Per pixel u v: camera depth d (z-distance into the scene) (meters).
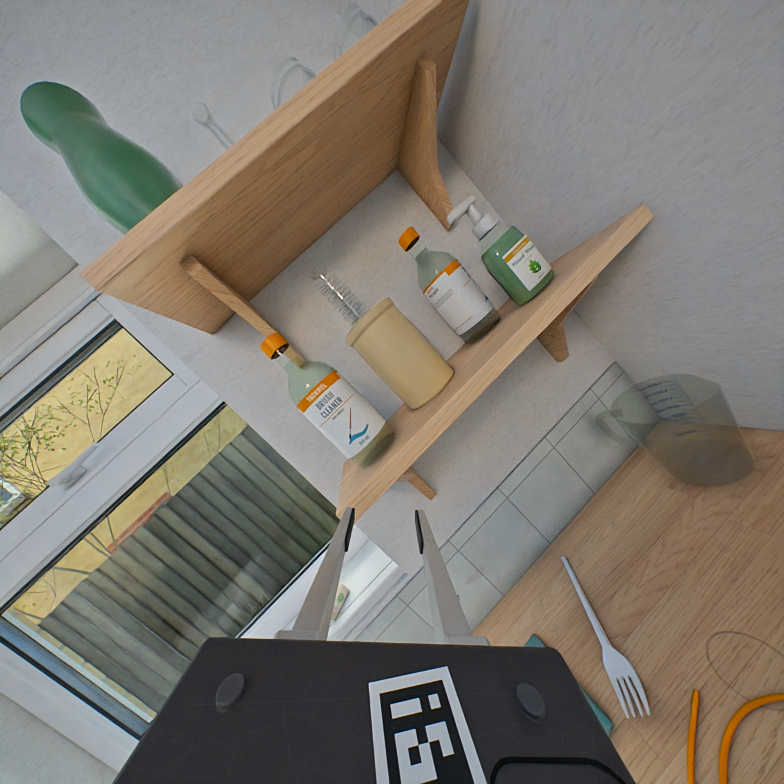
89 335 0.600
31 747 0.557
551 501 0.536
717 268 0.332
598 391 0.543
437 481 0.509
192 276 0.294
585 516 0.529
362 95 0.299
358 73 0.275
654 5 0.237
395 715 0.057
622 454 0.556
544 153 0.381
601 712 0.322
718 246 0.317
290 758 0.051
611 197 0.360
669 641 0.333
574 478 0.542
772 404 0.395
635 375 0.541
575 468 0.541
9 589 0.572
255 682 0.063
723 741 0.259
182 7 0.426
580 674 0.368
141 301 0.291
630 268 0.405
